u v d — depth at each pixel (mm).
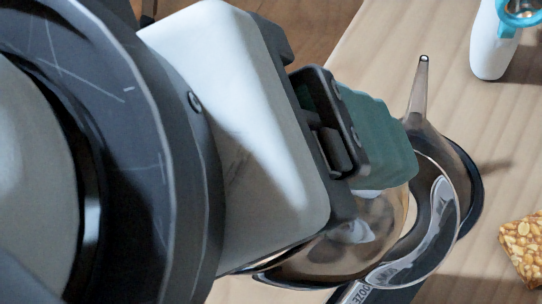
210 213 191
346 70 889
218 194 196
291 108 215
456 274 801
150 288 168
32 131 153
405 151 307
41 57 176
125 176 174
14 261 87
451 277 799
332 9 2178
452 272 801
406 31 913
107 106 175
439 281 797
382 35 910
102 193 171
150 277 168
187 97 196
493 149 858
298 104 224
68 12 170
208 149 195
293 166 201
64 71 176
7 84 153
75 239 163
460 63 899
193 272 177
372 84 884
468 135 863
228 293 784
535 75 897
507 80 892
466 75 893
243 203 200
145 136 168
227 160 200
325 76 240
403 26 916
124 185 174
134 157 174
